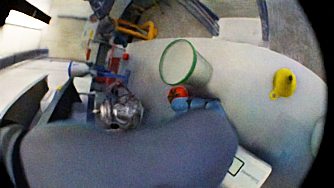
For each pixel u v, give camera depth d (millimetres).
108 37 2869
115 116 347
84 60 2893
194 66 151
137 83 534
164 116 340
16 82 374
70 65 441
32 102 316
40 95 431
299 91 51
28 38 845
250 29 526
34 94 342
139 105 379
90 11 2062
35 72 824
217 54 201
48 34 1640
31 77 659
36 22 881
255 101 132
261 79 123
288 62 69
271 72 104
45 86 497
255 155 112
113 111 342
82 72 500
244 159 113
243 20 558
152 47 438
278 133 84
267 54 106
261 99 122
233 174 110
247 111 144
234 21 638
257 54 125
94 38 2632
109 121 336
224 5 809
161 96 361
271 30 422
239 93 161
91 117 649
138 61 550
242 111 153
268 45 420
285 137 68
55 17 1507
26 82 518
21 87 404
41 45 1618
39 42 1509
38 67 1034
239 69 160
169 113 322
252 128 131
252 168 93
